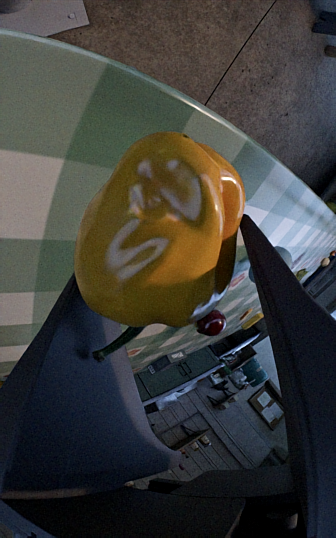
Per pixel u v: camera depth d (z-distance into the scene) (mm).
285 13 577
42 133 90
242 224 51
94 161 116
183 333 503
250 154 171
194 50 659
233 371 2350
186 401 2064
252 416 2089
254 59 775
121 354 67
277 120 1151
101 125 103
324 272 2020
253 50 732
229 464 1392
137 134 116
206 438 1549
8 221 112
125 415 56
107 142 112
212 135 140
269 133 1206
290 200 272
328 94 1155
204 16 540
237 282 404
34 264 145
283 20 613
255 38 679
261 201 235
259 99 979
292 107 1118
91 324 60
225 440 1695
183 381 1719
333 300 2135
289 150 1427
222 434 1765
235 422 1956
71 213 133
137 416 60
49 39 59
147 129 117
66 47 65
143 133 118
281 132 1247
